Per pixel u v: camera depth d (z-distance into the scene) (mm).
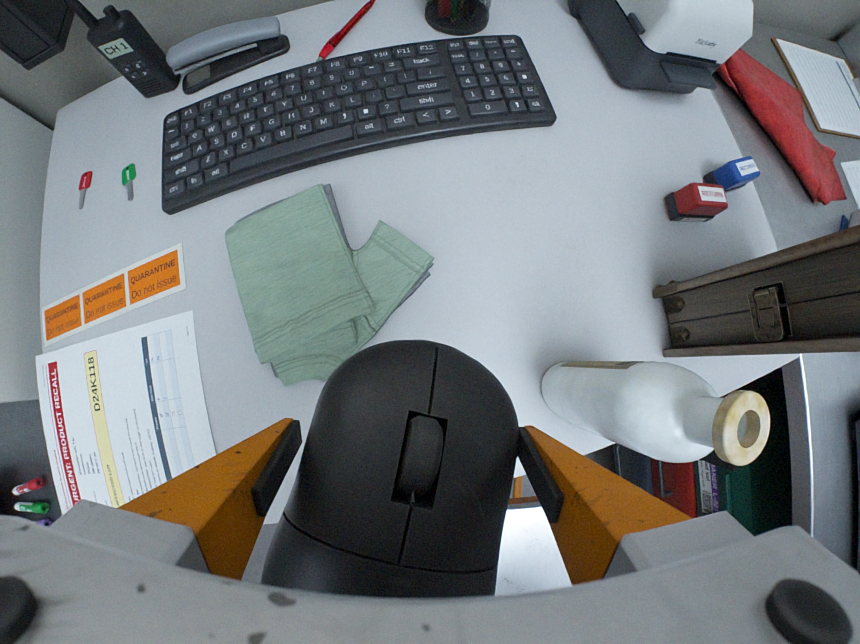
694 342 285
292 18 349
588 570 51
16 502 312
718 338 251
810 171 357
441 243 326
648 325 326
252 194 324
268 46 324
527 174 336
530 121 329
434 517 70
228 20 352
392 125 315
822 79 409
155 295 310
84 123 328
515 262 327
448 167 333
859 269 122
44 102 326
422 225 327
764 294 188
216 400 305
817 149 376
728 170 305
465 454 78
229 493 53
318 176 328
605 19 313
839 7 373
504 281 325
